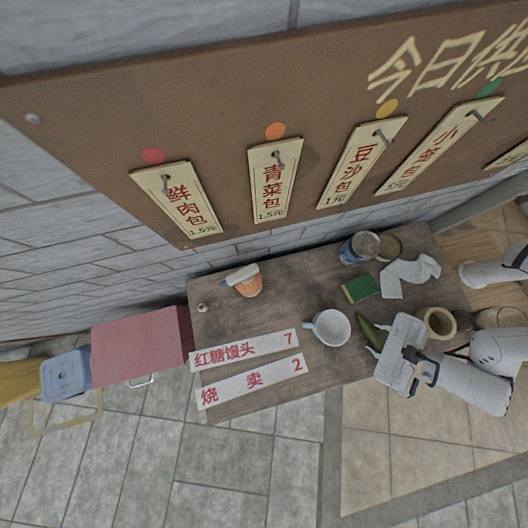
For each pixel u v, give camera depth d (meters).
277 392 0.587
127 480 1.159
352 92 0.191
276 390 0.588
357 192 0.396
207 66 0.143
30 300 0.542
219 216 0.348
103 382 0.795
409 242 0.717
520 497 1.146
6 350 1.325
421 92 0.211
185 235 0.383
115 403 1.263
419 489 1.153
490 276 0.778
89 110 0.150
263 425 1.235
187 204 0.280
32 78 0.129
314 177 0.309
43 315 0.724
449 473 1.174
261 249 0.637
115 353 0.824
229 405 0.577
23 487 1.149
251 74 0.155
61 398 1.055
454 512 1.127
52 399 1.052
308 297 0.662
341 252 0.675
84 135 0.166
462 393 0.420
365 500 1.139
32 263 0.363
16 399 1.087
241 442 1.211
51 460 1.183
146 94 0.150
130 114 0.160
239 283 0.511
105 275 0.509
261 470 1.174
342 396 1.279
